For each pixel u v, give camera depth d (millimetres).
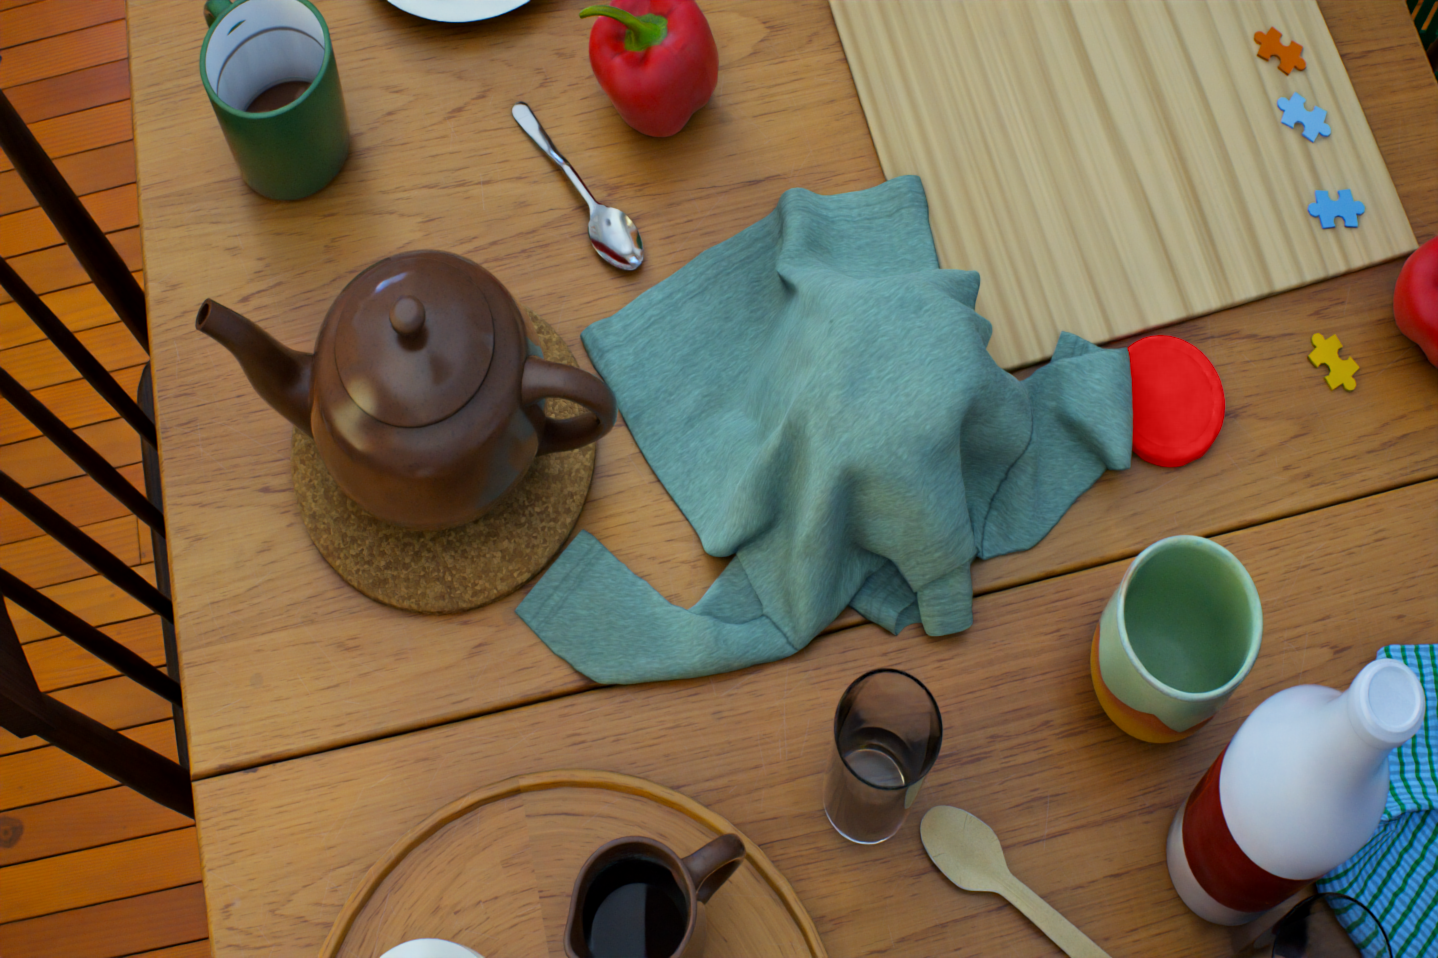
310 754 1067
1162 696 973
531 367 1023
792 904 999
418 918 1000
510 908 1003
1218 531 1117
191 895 1775
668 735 1068
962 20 1233
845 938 1029
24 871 1779
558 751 1064
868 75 1217
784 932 1000
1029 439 1086
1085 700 1078
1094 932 1030
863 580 1090
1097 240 1176
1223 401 1135
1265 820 875
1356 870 1019
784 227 1165
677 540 1109
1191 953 1026
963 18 1234
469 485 1020
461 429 1001
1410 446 1136
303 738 1064
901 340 1044
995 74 1218
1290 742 858
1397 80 1231
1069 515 1118
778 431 1062
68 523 1204
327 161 1167
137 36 1231
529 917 1001
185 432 1130
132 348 1979
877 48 1224
